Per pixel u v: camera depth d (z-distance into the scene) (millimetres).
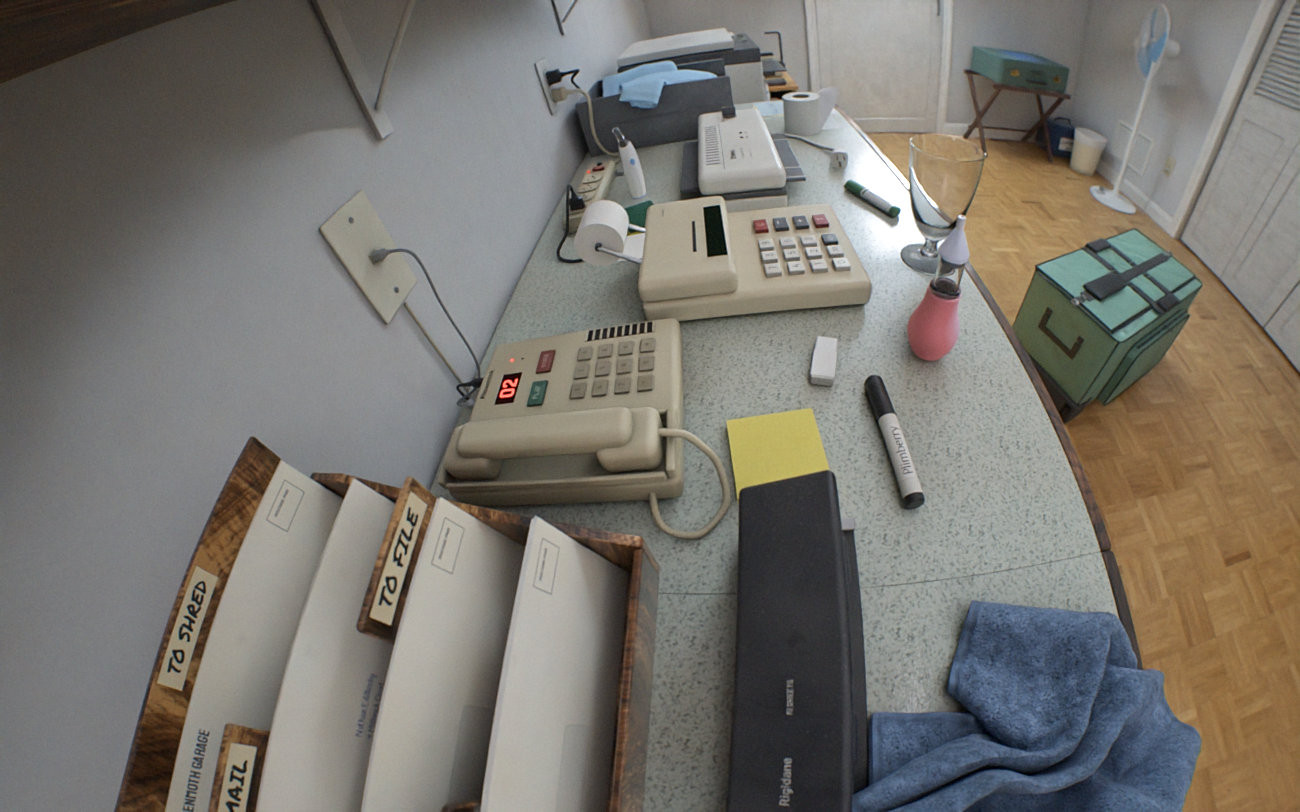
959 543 278
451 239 490
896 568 281
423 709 184
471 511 261
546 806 176
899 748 202
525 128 678
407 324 417
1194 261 1244
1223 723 372
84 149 104
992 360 369
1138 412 953
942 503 300
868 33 2021
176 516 177
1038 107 1937
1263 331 887
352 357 343
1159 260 868
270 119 234
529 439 329
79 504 116
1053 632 193
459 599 231
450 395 485
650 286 450
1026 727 166
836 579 207
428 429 443
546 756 191
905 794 158
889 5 1846
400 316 406
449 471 353
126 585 135
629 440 321
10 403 82
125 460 148
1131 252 919
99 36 84
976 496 295
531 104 698
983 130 2300
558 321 542
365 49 316
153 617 147
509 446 332
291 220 272
